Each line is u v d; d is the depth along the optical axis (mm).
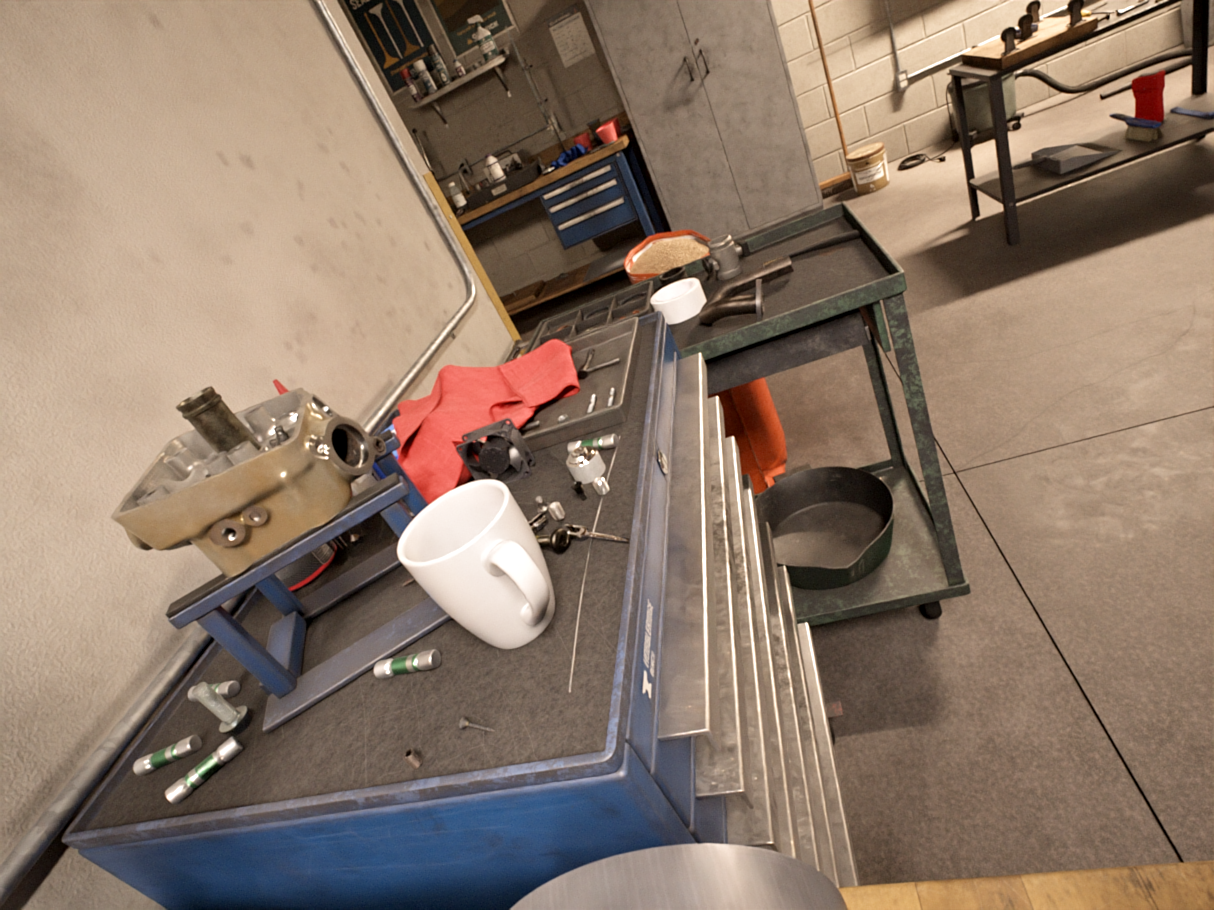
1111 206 2542
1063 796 1050
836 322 1040
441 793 380
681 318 1225
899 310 987
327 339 952
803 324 1009
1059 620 1289
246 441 455
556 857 408
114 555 593
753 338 1031
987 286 2444
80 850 490
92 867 511
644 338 842
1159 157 2707
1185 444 1501
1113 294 2078
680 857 205
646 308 1304
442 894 457
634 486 563
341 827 418
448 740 412
